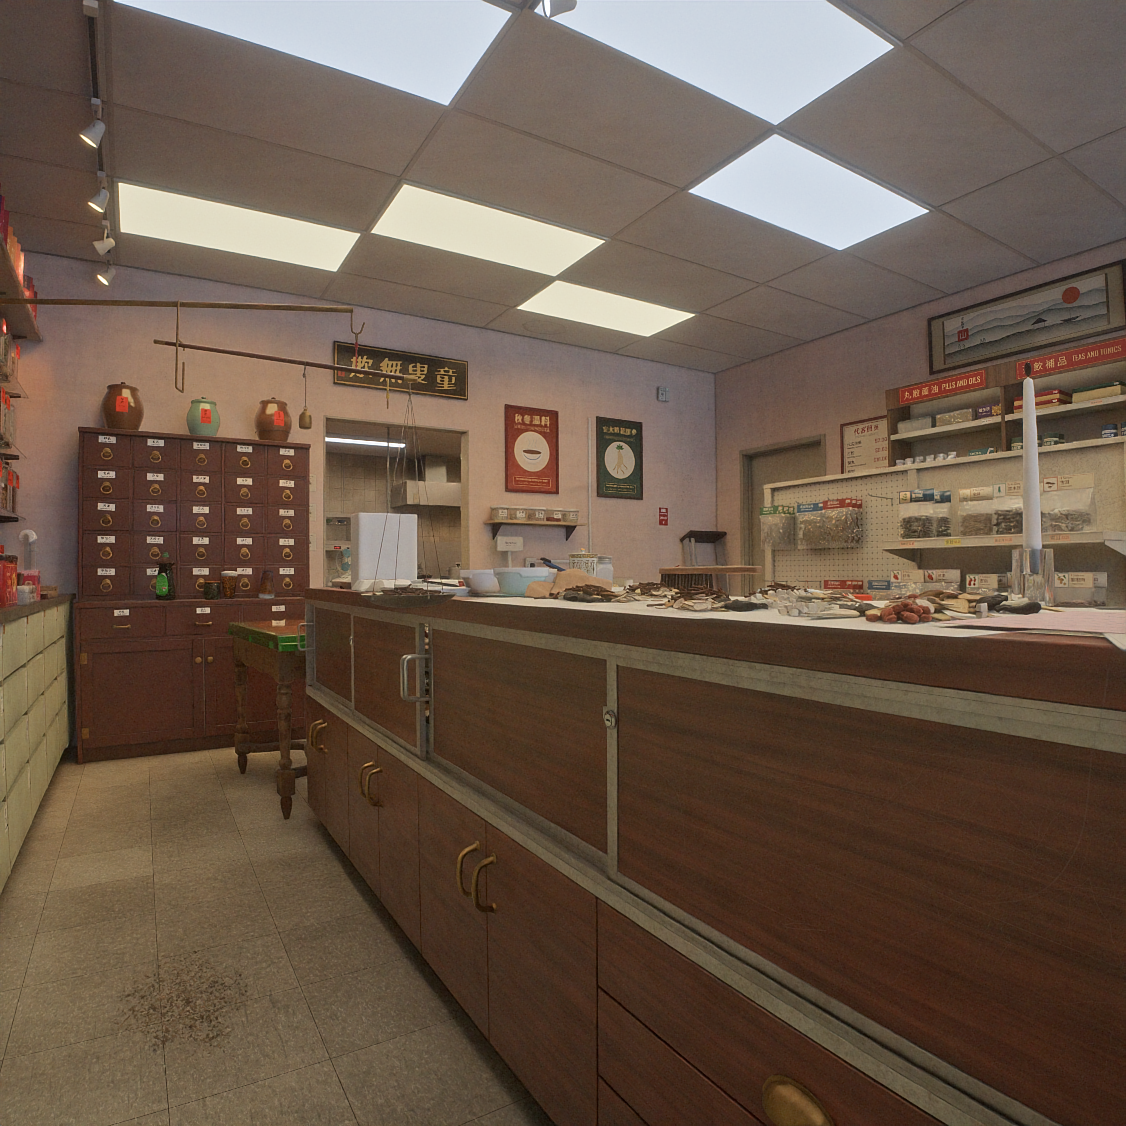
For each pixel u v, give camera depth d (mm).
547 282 4526
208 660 3893
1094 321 3923
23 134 2778
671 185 3361
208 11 2184
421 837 1637
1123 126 2771
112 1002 1548
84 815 2807
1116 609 811
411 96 2663
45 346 3896
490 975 1320
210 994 1601
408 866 1720
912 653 595
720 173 3237
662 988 881
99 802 2978
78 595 3740
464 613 1412
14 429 3652
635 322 5255
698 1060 821
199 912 2009
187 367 4303
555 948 1111
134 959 1738
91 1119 1185
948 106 2714
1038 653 507
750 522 6380
